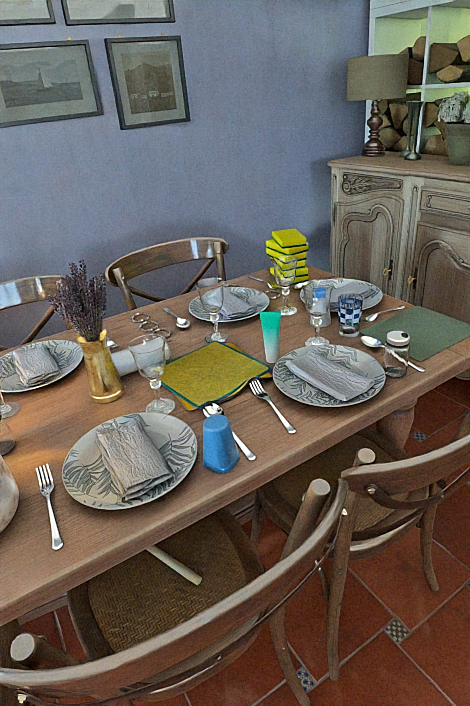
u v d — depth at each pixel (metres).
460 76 2.048
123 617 0.922
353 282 1.511
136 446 0.890
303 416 0.970
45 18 1.609
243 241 2.522
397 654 1.216
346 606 1.349
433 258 2.012
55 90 1.738
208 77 2.047
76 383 1.162
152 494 0.792
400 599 1.351
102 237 2.087
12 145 1.742
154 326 1.416
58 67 1.710
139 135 1.990
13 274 1.940
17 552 0.722
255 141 2.310
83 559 0.703
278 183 2.491
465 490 1.691
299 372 1.080
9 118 1.693
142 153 2.029
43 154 1.815
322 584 1.096
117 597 0.962
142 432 0.934
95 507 0.765
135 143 1.995
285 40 2.170
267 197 2.490
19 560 0.709
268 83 2.217
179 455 0.882
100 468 0.870
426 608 1.319
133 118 1.929
